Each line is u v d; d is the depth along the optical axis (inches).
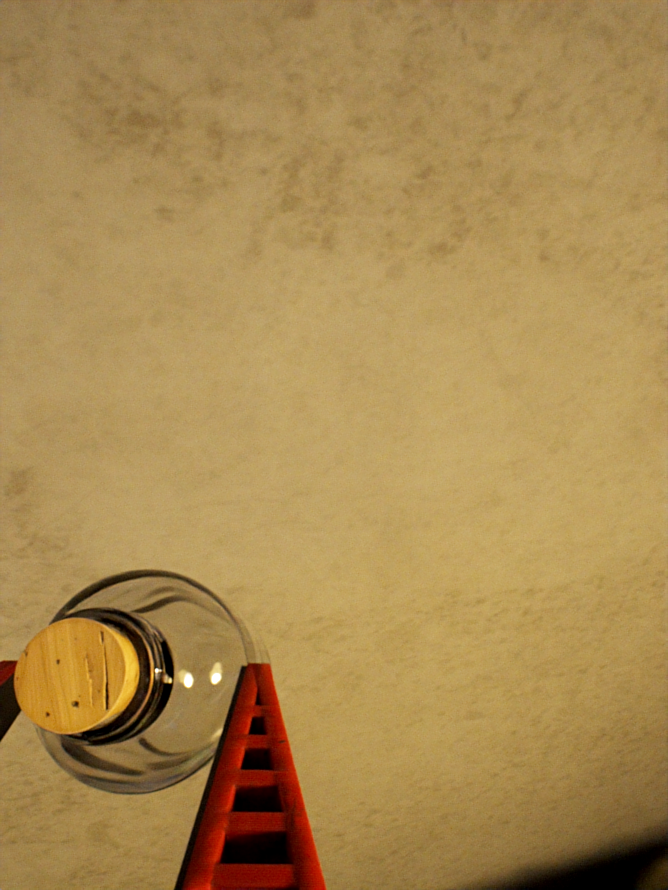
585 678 16.11
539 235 9.71
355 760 15.92
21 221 8.19
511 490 12.30
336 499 11.55
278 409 10.36
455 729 16.11
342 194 8.82
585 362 11.10
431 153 8.78
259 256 9.03
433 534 12.48
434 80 8.31
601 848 21.51
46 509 10.44
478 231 9.49
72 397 9.54
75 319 8.96
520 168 9.13
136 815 15.26
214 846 3.33
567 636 15.05
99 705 3.96
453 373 10.67
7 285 8.55
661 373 11.56
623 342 11.04
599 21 8.35
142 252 8.68
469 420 11.24
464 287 9.91
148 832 15.72
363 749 15.75
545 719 16.71
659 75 8.85
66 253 8.49
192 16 7.44
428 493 11.92
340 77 8.08
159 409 9.93
